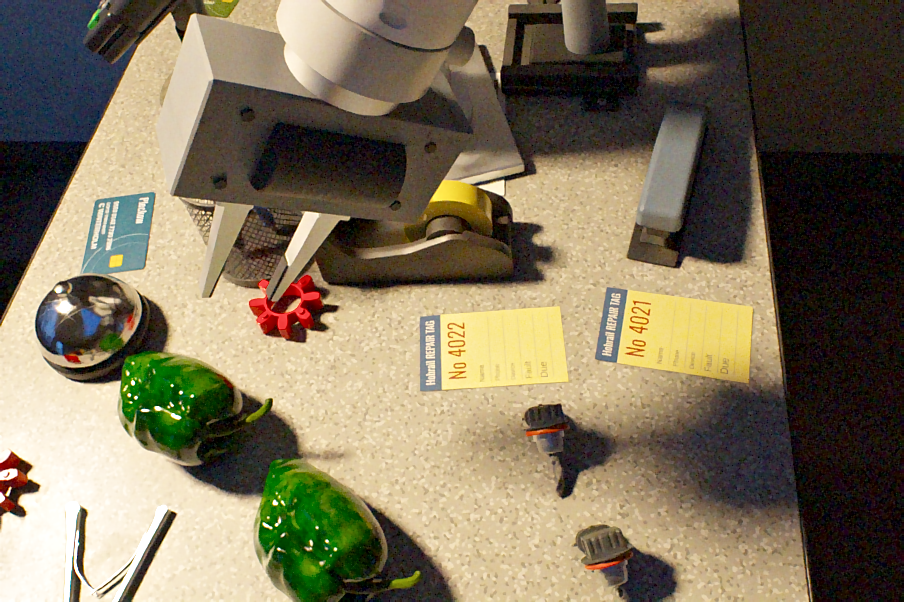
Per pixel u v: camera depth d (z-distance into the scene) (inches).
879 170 69.82
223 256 17.78
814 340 63.82
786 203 71.49
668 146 24.84
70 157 80.67
